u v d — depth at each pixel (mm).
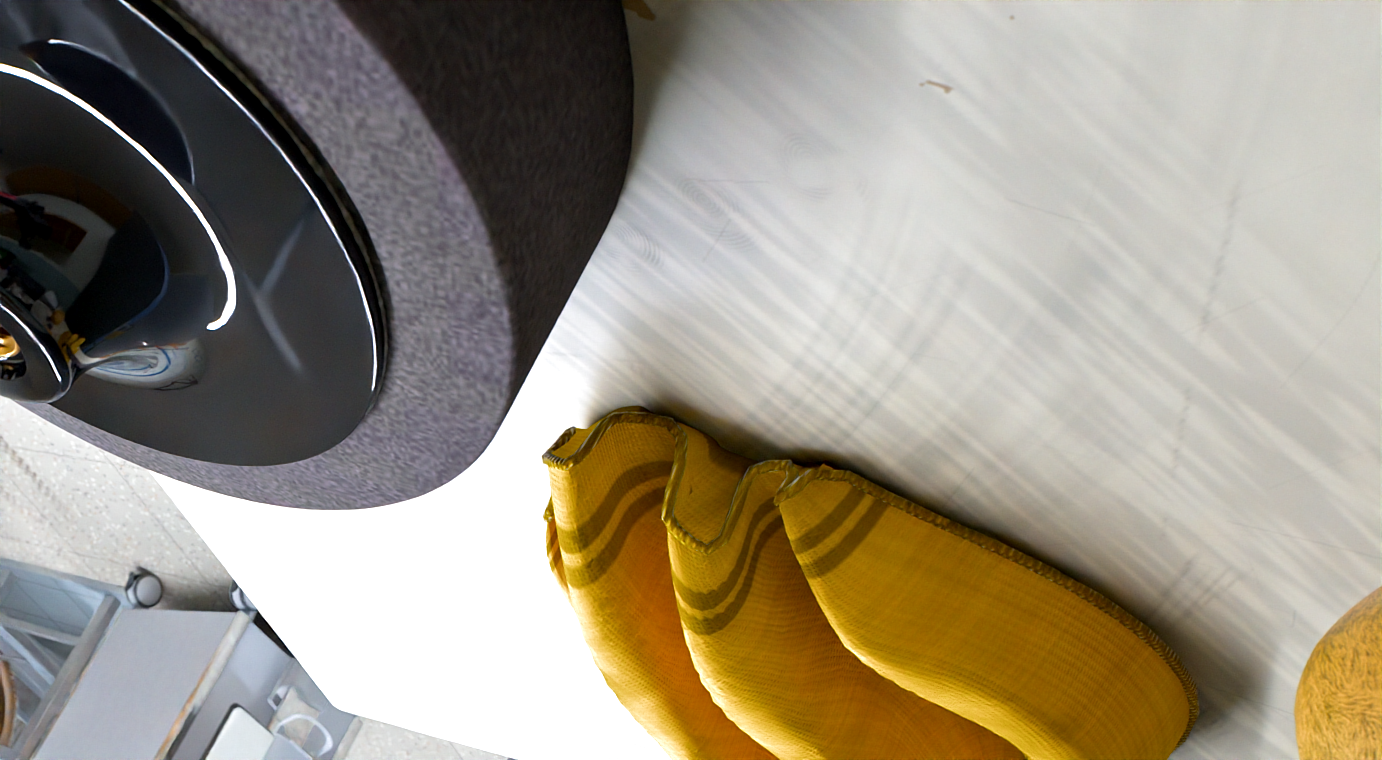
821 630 253
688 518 247
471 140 167
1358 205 161
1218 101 159
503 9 168
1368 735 179
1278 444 194
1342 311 173
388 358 206
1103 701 237
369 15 156
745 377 236
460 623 373
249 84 170
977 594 236
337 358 208
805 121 188
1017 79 168
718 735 274
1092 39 160
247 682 2853
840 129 186
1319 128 156
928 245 195
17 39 181
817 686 251
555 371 261
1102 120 167
